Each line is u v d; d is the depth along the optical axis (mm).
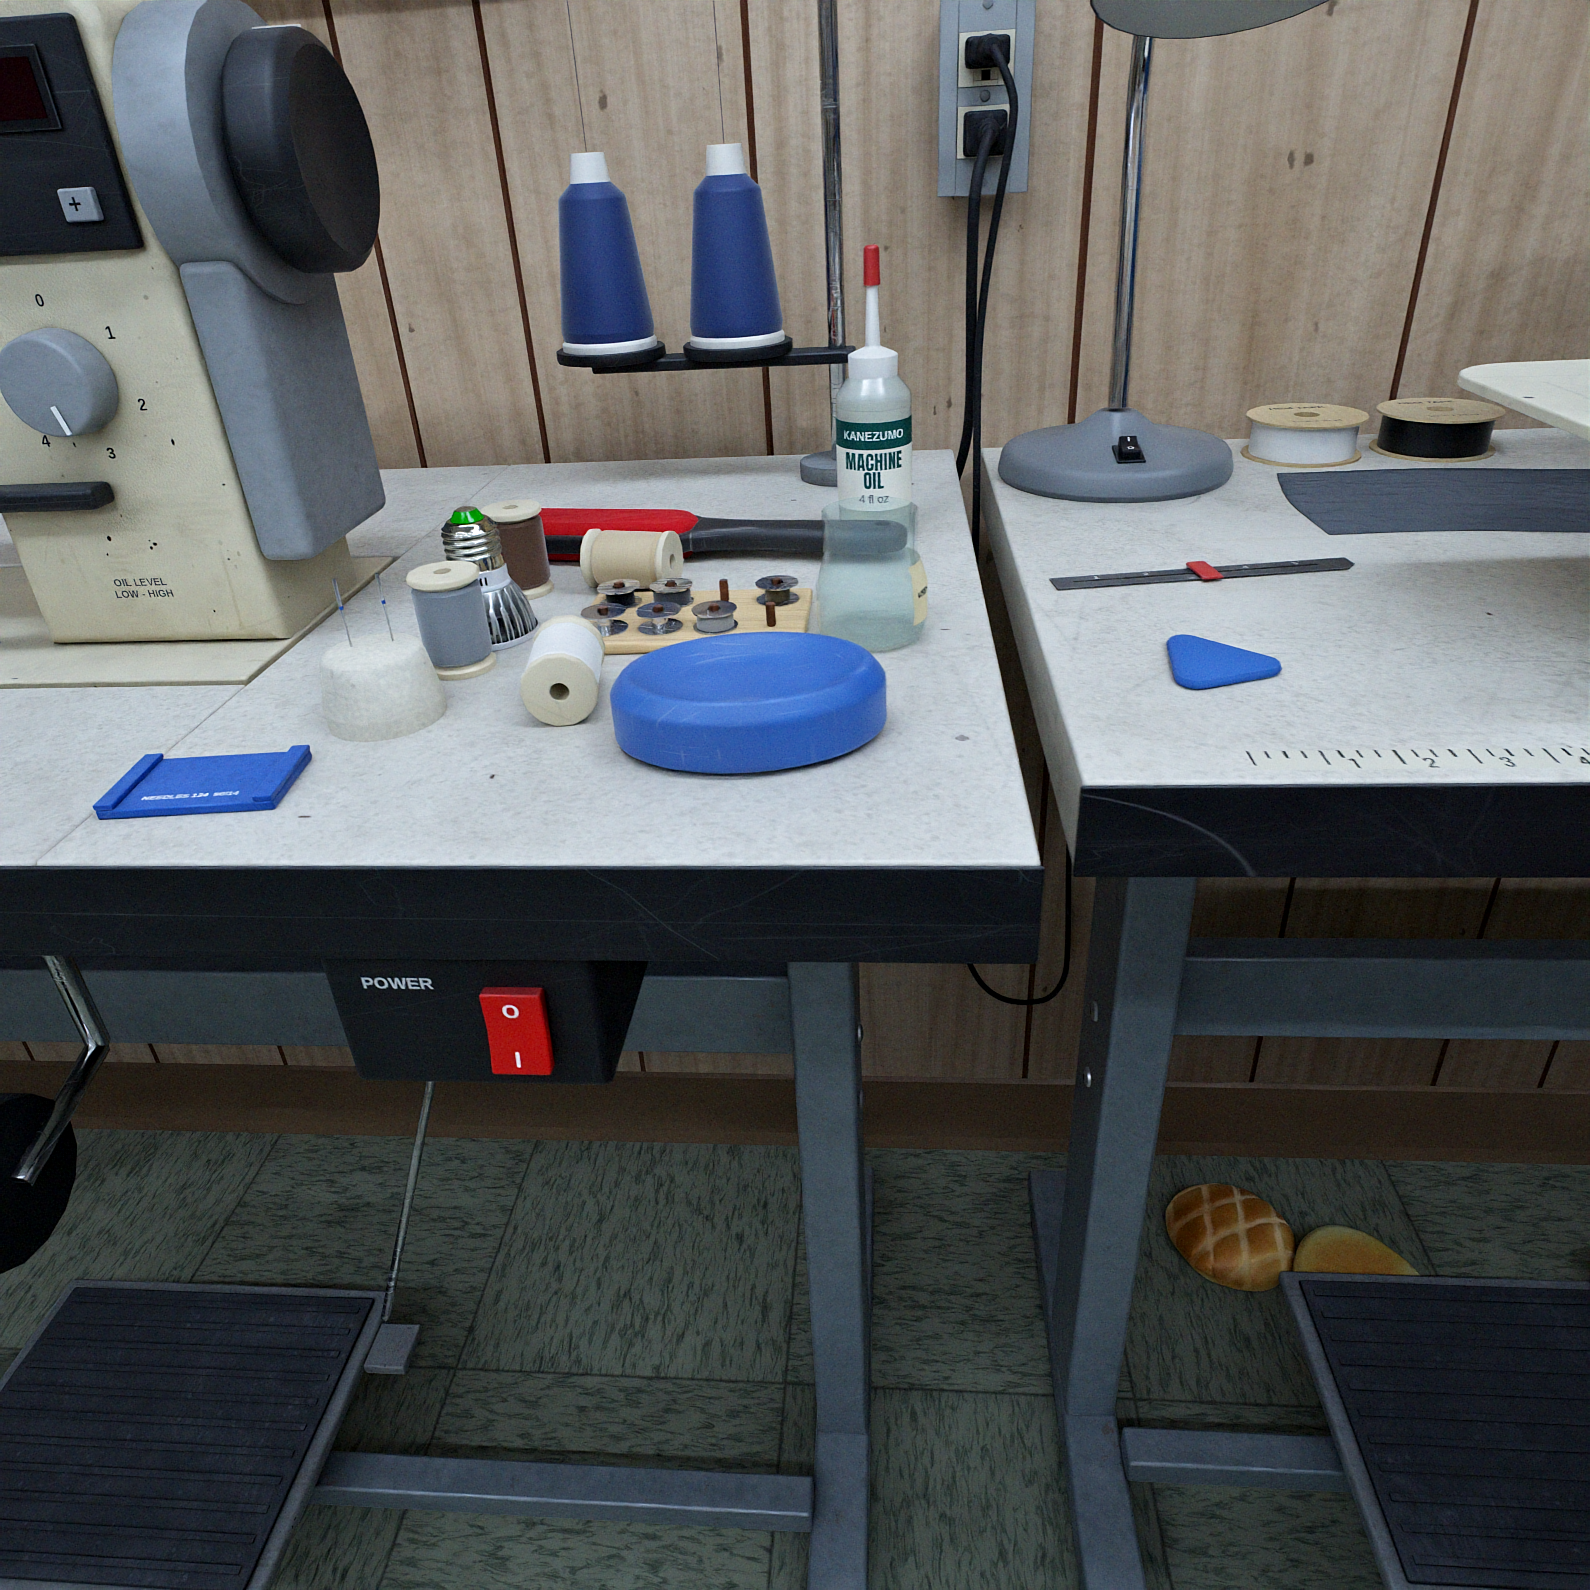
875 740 421
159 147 430
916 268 794
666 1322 1054
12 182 445
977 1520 888
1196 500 672
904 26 724
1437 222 754
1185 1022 777
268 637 545
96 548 527
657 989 768
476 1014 402
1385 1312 894
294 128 450
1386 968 741
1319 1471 835
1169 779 384
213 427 495
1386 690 435
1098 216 769
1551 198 742
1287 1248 1058
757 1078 1193
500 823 382
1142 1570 807
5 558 700
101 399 479
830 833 365
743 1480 852
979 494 775
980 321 721
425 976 394
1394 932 1040
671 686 421
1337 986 751
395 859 366
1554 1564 732
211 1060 1251
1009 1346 1015
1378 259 768
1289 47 713
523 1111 1246
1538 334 783
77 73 424
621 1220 1159
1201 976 756
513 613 522
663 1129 1242
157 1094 1280
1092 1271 816
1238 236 768
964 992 1117
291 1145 1274
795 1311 1057
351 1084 1246
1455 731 403
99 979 805
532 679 435
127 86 426
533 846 368
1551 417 407
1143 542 608
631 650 506
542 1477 862
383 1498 863
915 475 758
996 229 693
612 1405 986
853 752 414
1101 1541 824
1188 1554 859
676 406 855
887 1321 1043
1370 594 524
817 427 854
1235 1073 1141
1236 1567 849
